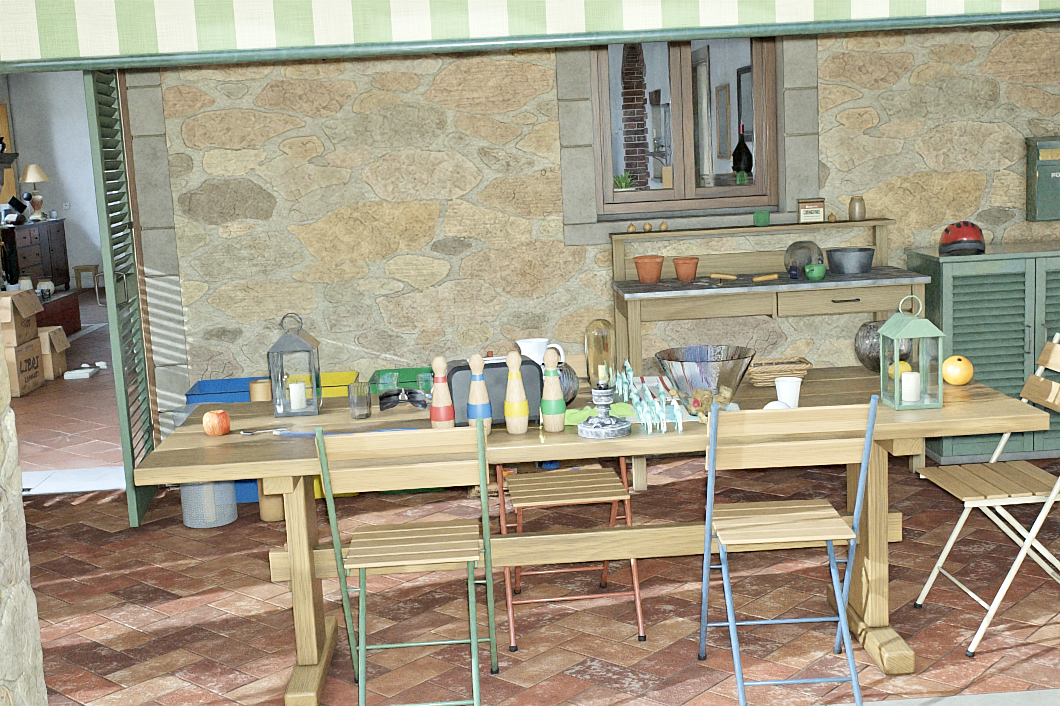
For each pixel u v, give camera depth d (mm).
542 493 3974
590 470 4223
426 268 6068
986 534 4844
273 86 5908
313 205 6004
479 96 5959
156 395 6125
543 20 3013
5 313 8774
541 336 6149
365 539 3598
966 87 6054
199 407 4100
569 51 5946
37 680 3309
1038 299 5739
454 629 4164
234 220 5998
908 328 3484
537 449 3350
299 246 6033
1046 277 5727
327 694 3712
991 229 6175
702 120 10793
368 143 5971
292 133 5953
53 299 11757
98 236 16720
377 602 4453
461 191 6022
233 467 3321
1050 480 3826
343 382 6091
